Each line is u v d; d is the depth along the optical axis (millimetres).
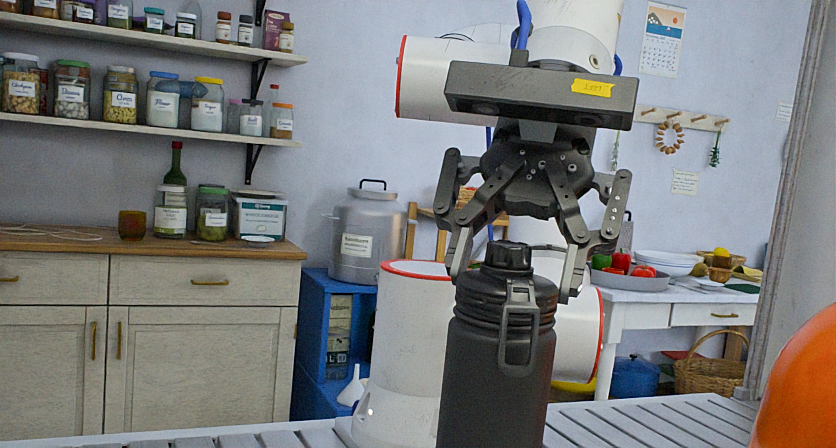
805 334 719
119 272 2089
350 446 875
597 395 2571
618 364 3102
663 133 3127
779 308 1235
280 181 2588
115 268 2084
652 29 3085
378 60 2647
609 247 498
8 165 2250
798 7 3382
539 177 523
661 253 3019
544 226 885
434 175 2817
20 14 1976
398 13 2644
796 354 710
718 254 3265
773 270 1203
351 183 2693
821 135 1165
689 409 1157
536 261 849
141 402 2185
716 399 1223
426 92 673
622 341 3337
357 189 2452
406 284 813
